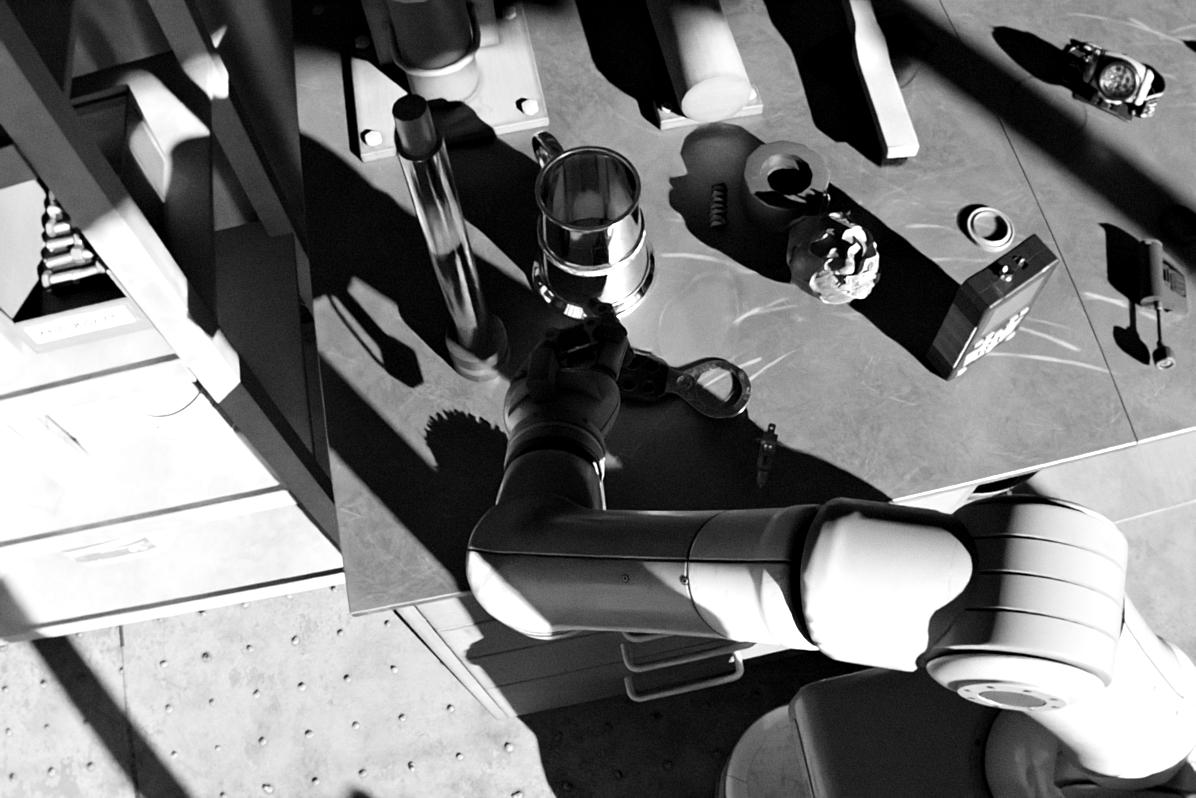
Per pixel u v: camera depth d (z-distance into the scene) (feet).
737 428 3.013
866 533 1.577
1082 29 3.586
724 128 3.410
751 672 5.674
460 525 2.919
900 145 3.210
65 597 5.396
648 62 3.522
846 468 2.962
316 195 3.343
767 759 4.721
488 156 3.383
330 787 5.461
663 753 5.518
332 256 3.253
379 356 3.118
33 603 5.382
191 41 3.645
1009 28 3.582
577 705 5.624
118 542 5.200
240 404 3.605
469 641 3.681
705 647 4.636
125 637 5.777
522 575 1.919
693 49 3.224
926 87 3.473
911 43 3.547
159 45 4.040
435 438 3.017
